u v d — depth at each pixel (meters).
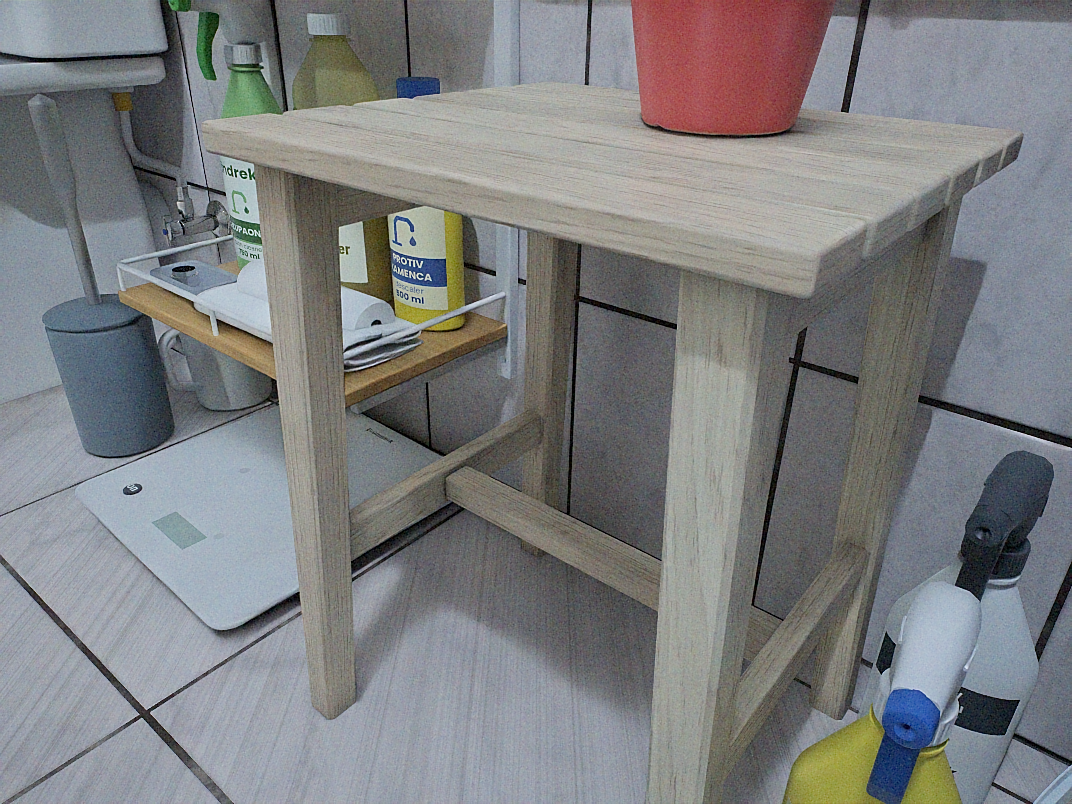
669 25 0.351
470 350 0.706
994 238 0.468
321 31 0.667
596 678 0.615
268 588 0.665
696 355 0.266
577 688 0.606
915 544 0.570
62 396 1.015
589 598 0.696
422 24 0.694
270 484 0.803
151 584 0.702
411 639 0.649
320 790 0.526
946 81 0.455
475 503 0.572
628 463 0.723
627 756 0.553
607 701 0.596
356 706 0.588
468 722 0.577
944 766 0.356
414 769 0.541
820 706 0.588
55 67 0.851
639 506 0.733
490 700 0.595
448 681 0.610
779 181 0.287
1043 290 0.461
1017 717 0.476
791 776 0.407
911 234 0.390
